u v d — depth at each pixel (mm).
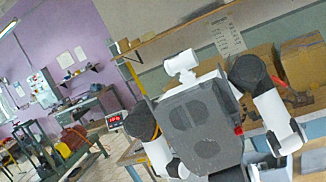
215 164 950
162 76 2468
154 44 2371
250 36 2066
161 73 2459
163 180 3102
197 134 898
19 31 6149
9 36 6339
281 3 1889
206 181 2186
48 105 6459
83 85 6076
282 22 1940
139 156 1933
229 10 2043
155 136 1070
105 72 5723
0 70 6970
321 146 1962
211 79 947
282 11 1909
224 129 881
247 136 1559
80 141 4298
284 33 1966
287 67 1586
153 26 2308
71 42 5726
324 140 2003
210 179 1011
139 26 2351
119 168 3933
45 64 6247
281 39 1991
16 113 7434
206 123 878
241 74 919
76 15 5417
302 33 1918
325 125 1384
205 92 855
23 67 6569
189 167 966
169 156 1145
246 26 2047
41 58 6220
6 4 4613
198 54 2271
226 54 2188
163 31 2271
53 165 3613
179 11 2180
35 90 6393
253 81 910
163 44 2342
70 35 5664
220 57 2022
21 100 7109
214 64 2051
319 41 1535
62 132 4180
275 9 1921
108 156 4524
